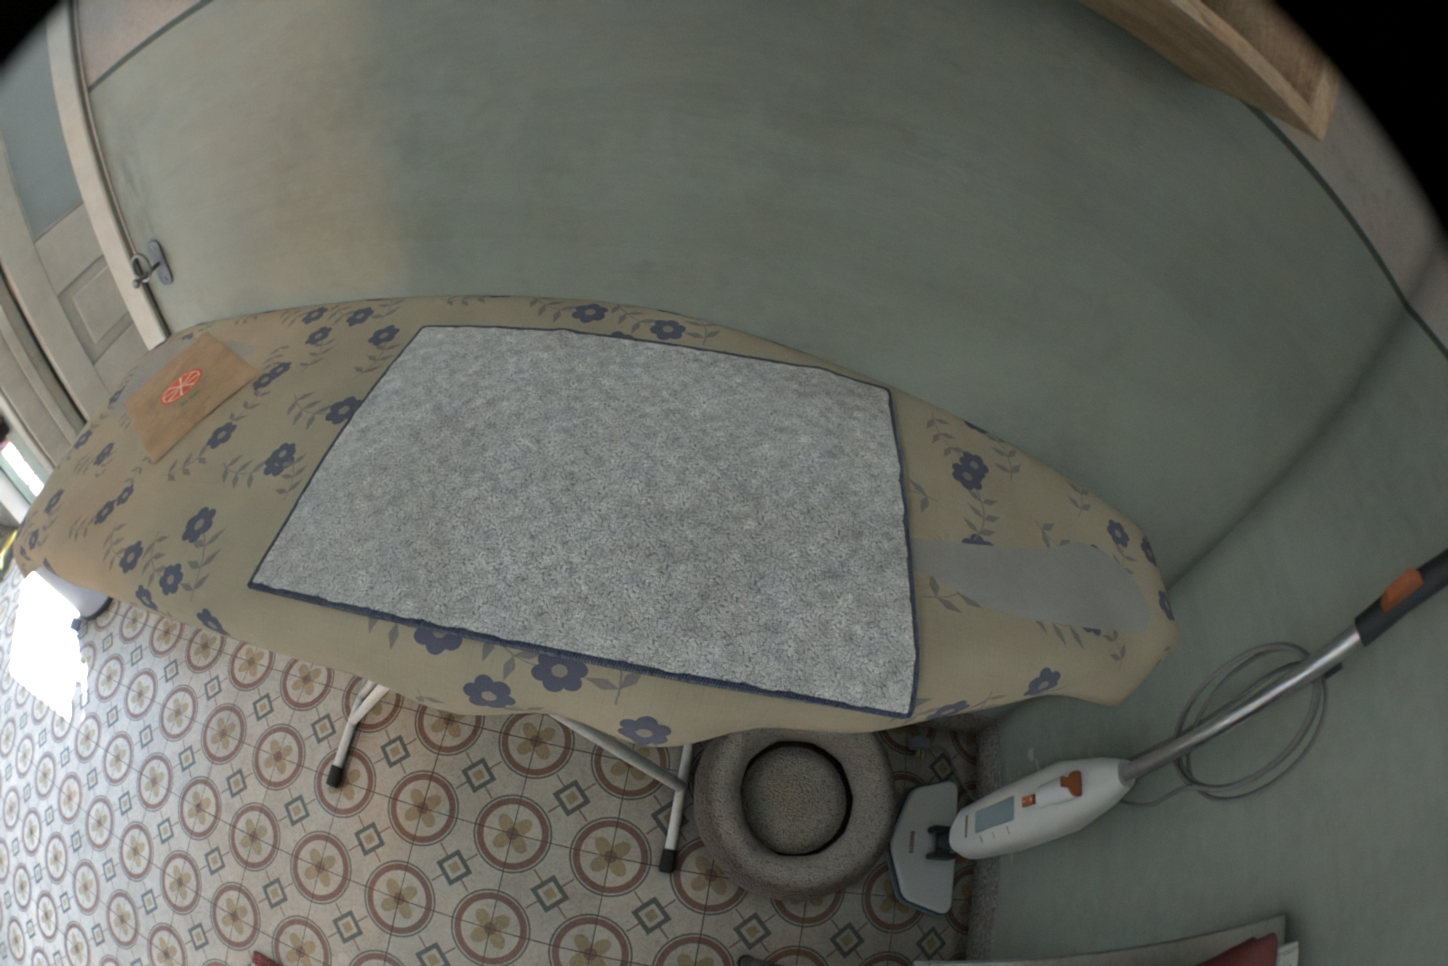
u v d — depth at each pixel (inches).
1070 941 27.26
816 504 13.43
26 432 27.59
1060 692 13.43
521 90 11.85
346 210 15.84
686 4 8.78
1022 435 20.69
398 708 46.07
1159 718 24.96
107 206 11.36
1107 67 6.14
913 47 8.59
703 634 11.62
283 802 40.95
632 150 13.89
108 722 41.14
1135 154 8.38
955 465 14.91
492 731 45.93
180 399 14.99
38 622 44.98
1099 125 8.22
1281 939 10.74
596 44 10.29
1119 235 11.34
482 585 11.81
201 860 37.07
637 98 12.09
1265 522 17.06
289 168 13.50
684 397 14.91
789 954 39.14
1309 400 11.34
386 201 15.67
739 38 9.71
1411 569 5.55
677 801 43.51
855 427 14.94
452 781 43.67
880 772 41.78
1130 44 4.83
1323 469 12.27
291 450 13.63
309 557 11.82
